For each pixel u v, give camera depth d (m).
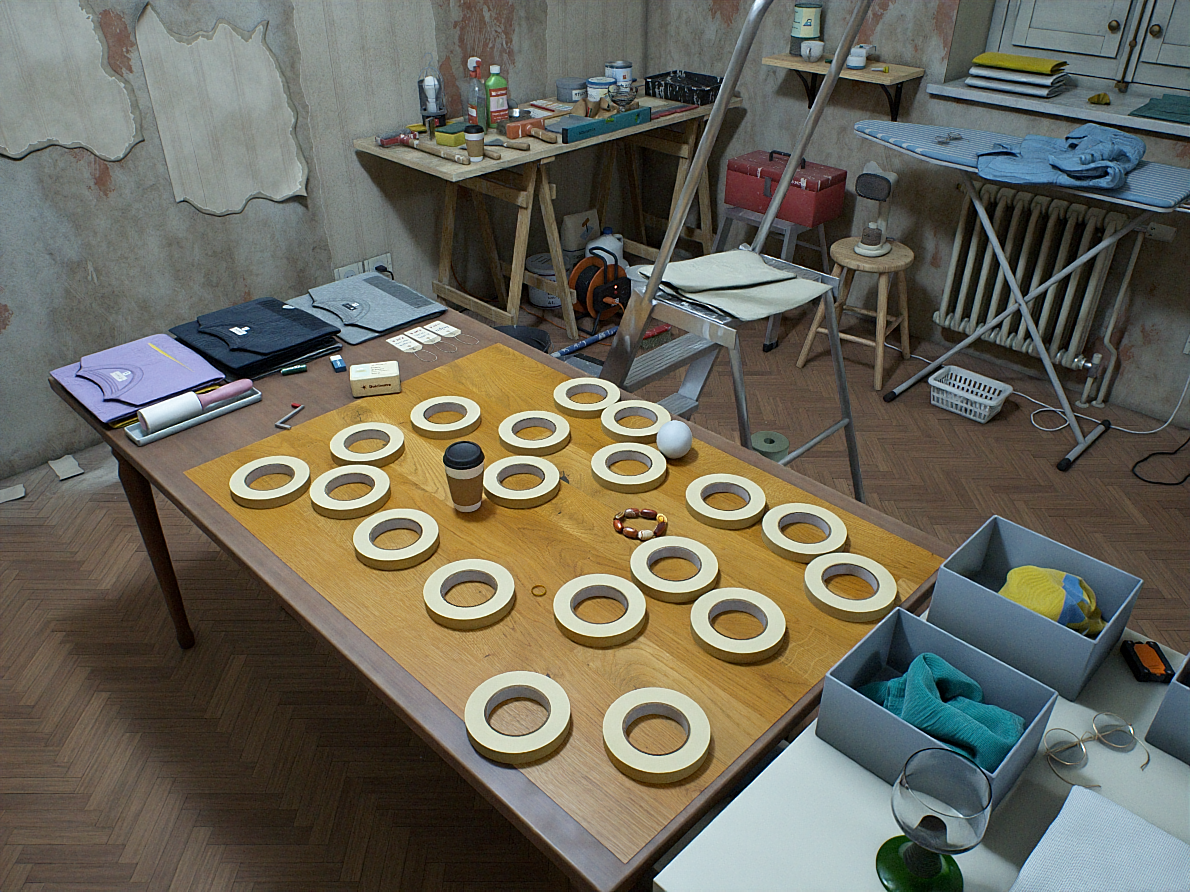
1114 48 3.139
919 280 3.684
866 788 1.081
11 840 1.862
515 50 3.691
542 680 1.194
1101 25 3.146
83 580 2.523
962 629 1.268
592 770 1.100
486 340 2.063
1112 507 2.809
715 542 1.462
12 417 2.875
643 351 3.676
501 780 1.089
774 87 3.811
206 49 2.864
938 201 3.505
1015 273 3.403
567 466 1.642
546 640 1.281
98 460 3.018
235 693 2.187
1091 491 2.878
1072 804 1.015
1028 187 3.255
